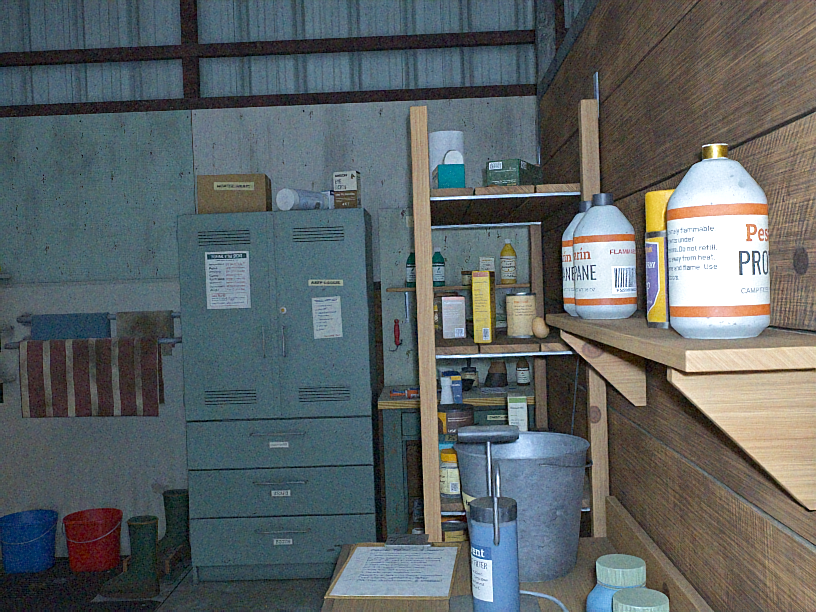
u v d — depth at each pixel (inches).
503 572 50.98
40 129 180.79
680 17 49.47
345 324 161.17
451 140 107.16
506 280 172.27
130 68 182.79
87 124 180.51
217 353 161.93
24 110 180.77
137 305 180.99
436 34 178.14
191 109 179.87
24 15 183.89
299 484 162.18
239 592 158.29
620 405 69.20
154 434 181.62
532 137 178.22
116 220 180.88
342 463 161.87
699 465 48.75
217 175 165.31
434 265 172.33
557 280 101.25
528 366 171.41
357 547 70.96
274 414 161.96
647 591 37.45
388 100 178.75
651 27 55.76
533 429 111.79
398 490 157.65
